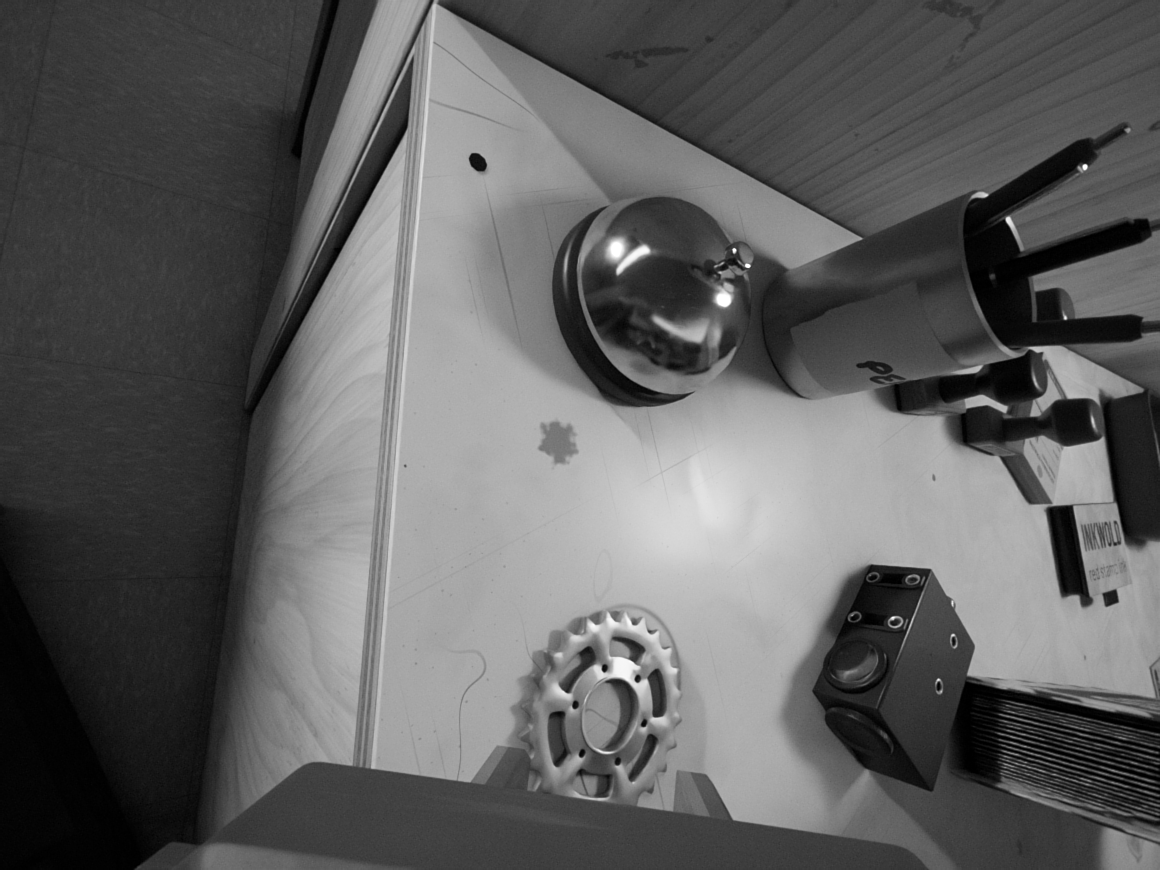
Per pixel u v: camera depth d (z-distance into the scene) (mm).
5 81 844
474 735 181
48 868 605
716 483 261
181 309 920
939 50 235
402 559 177
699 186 285
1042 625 442
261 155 1023
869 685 260
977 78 249
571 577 210
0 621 634
